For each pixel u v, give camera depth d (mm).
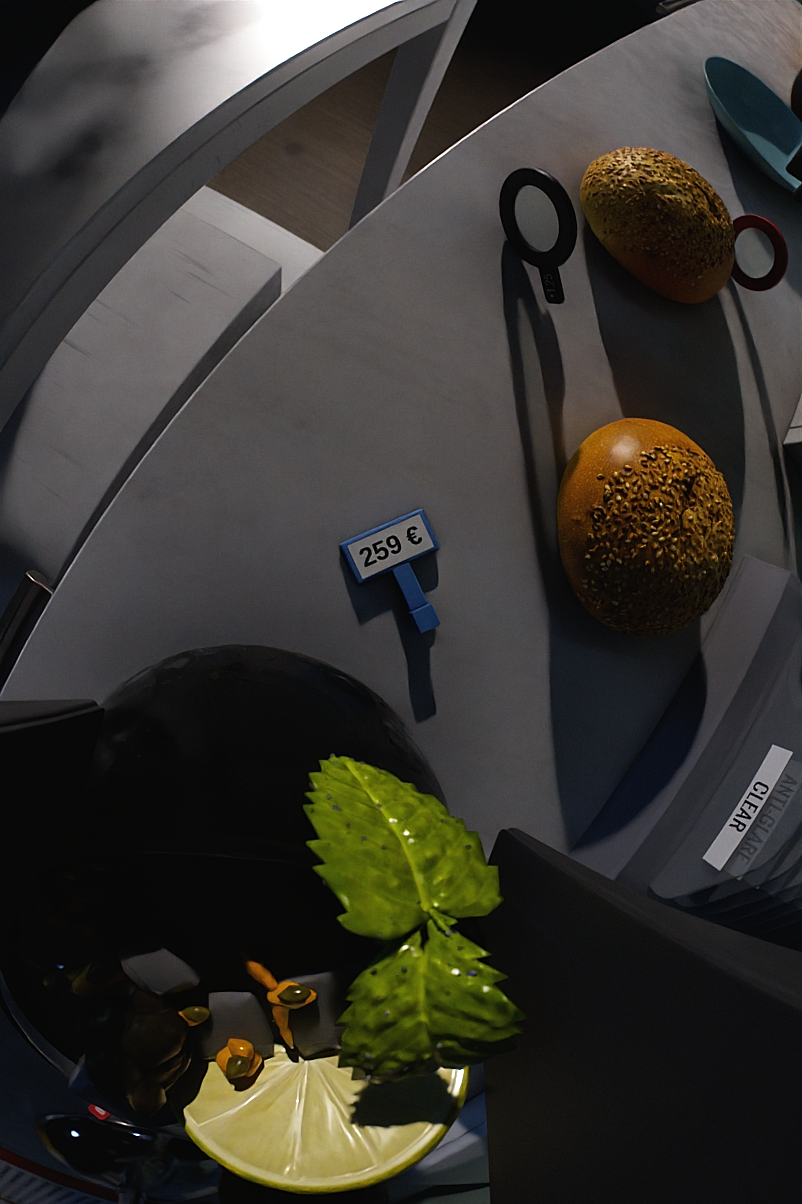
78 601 136
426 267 152
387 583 156
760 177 189
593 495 143
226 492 144
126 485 137
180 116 144
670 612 145
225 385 142
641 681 179
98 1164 114
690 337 177
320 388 148
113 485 543
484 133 153
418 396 154
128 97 137
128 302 519
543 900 51
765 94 173
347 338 148
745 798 149
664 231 140
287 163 836
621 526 139
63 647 135
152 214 176
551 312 162
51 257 140
